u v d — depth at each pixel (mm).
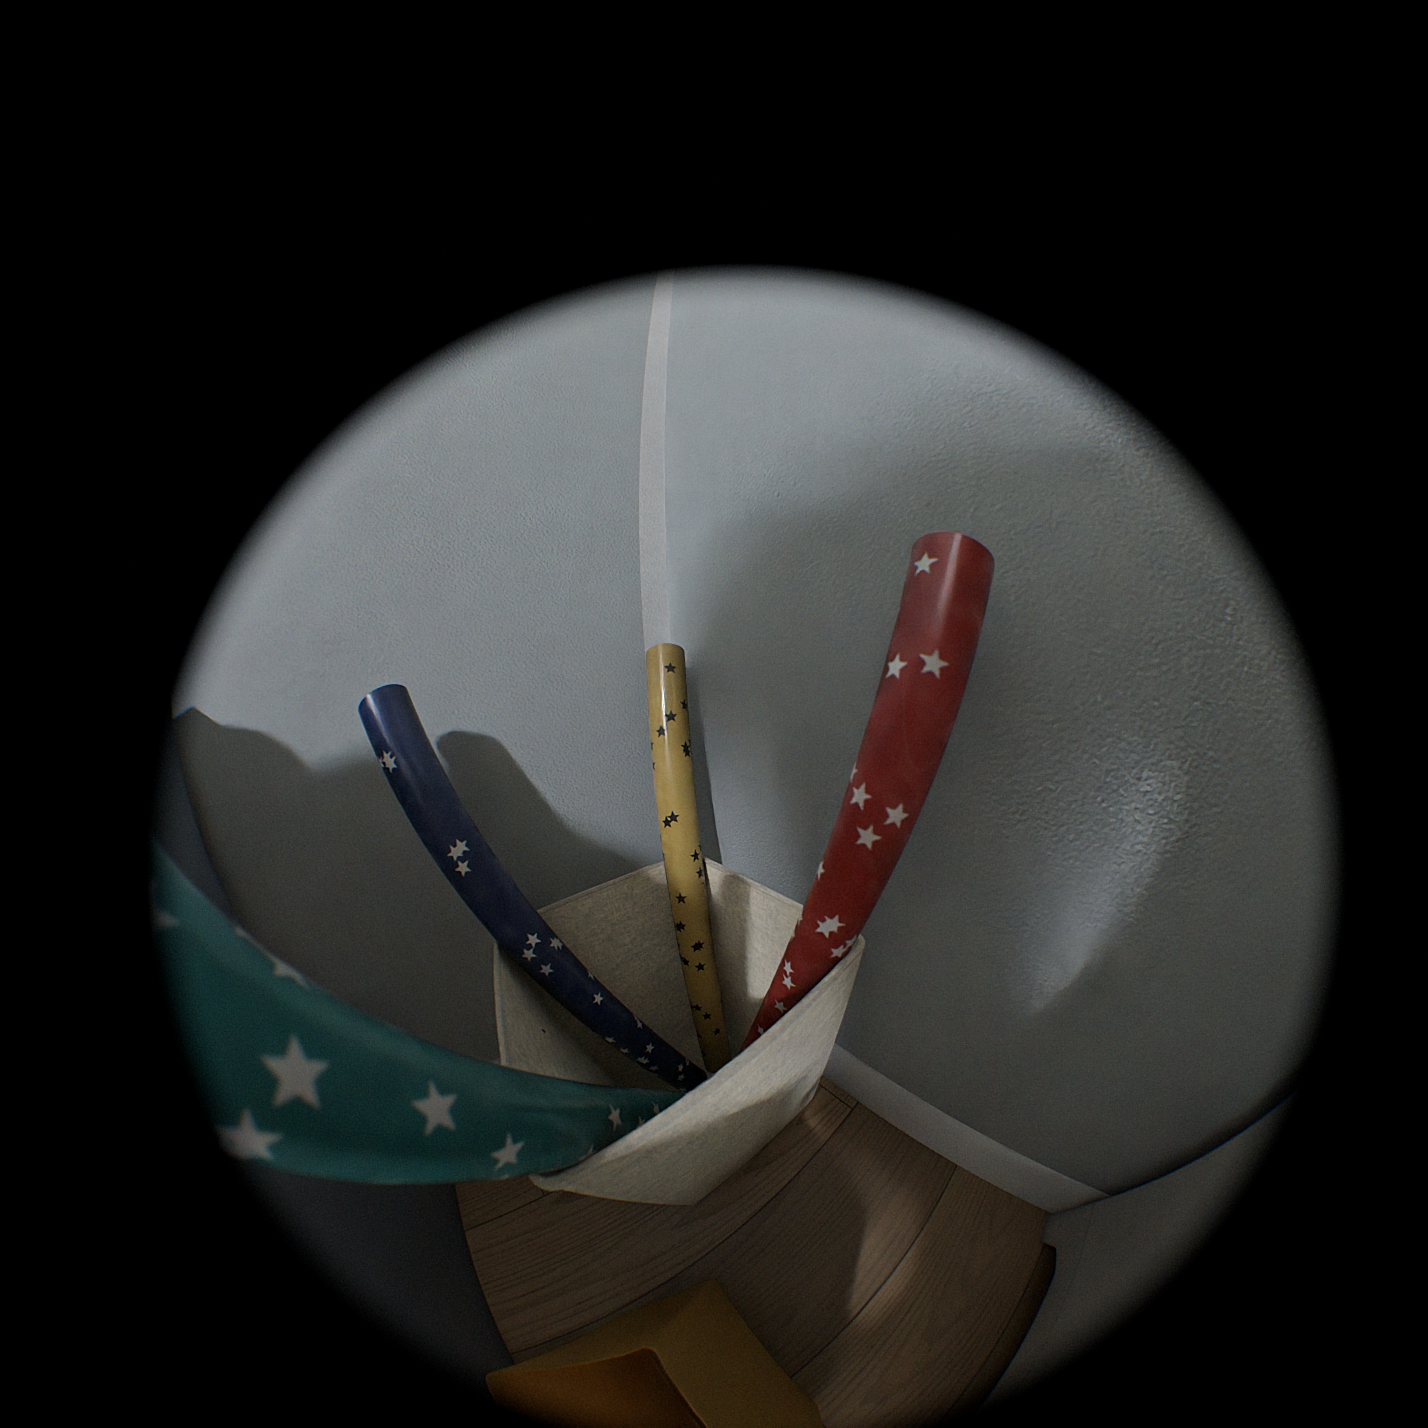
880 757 127
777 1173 255
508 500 113
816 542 147
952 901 185
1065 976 125
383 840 167
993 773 138
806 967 193
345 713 104
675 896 323
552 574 193
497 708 220
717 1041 371
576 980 242
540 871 308
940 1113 236
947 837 175
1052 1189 107
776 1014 228
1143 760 65
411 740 130
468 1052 268
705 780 372
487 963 280
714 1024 363
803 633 195
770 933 290
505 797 256
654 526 231
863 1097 324
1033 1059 148
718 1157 176
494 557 143
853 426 67
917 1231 153
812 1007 165
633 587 259
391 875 179
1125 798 79
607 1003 266
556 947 233
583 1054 305
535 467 103
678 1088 336
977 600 78
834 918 169
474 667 186
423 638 136
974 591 75
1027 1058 153
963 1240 122
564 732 280
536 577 184
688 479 178
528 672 227
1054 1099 130
